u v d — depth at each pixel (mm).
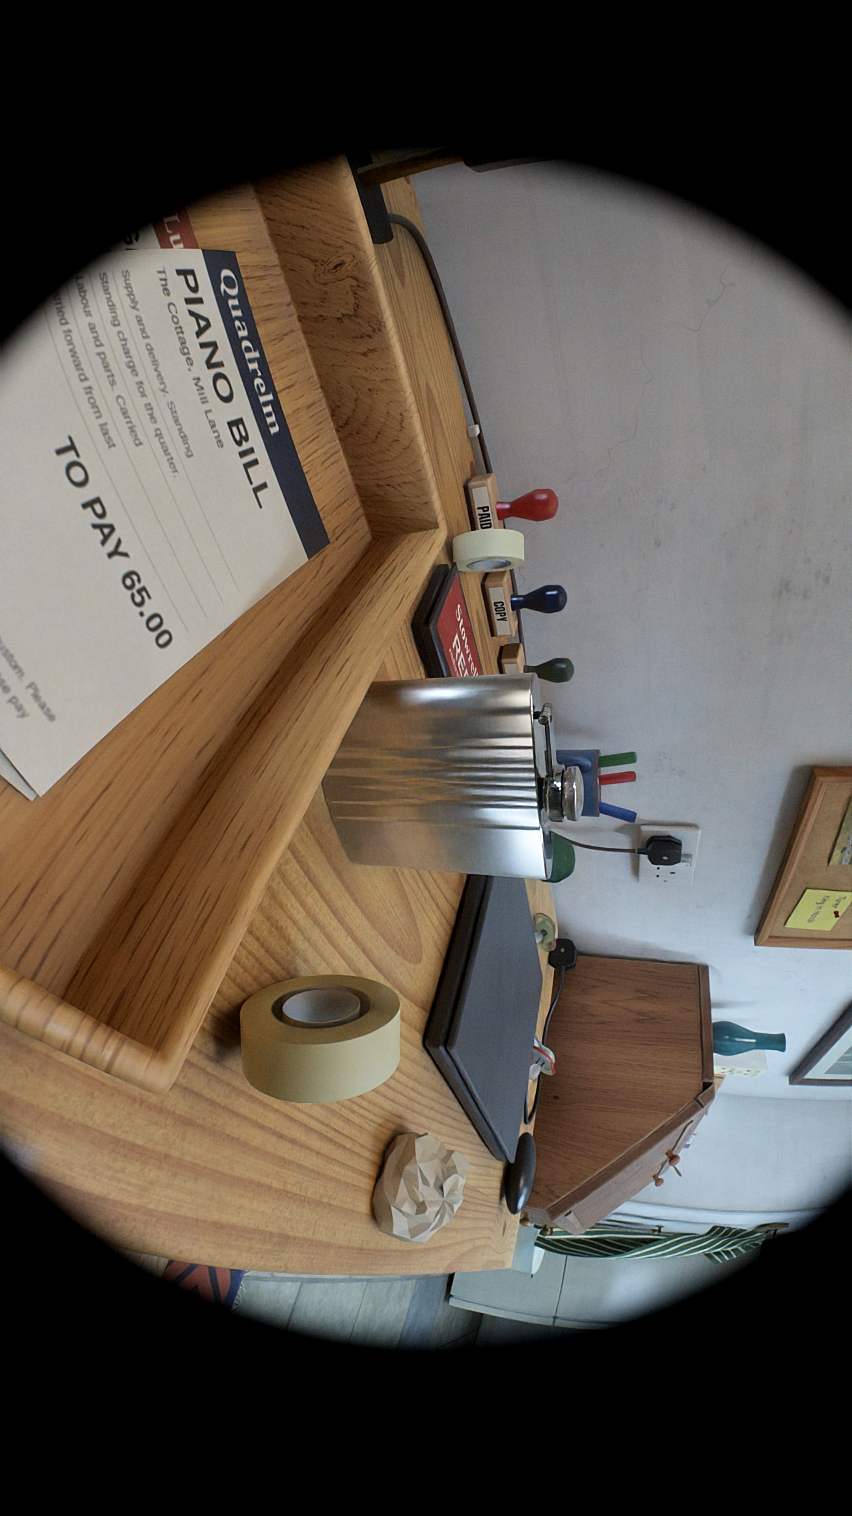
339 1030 157
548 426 445
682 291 348
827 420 379
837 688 541
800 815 662
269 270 175
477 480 423
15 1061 101
